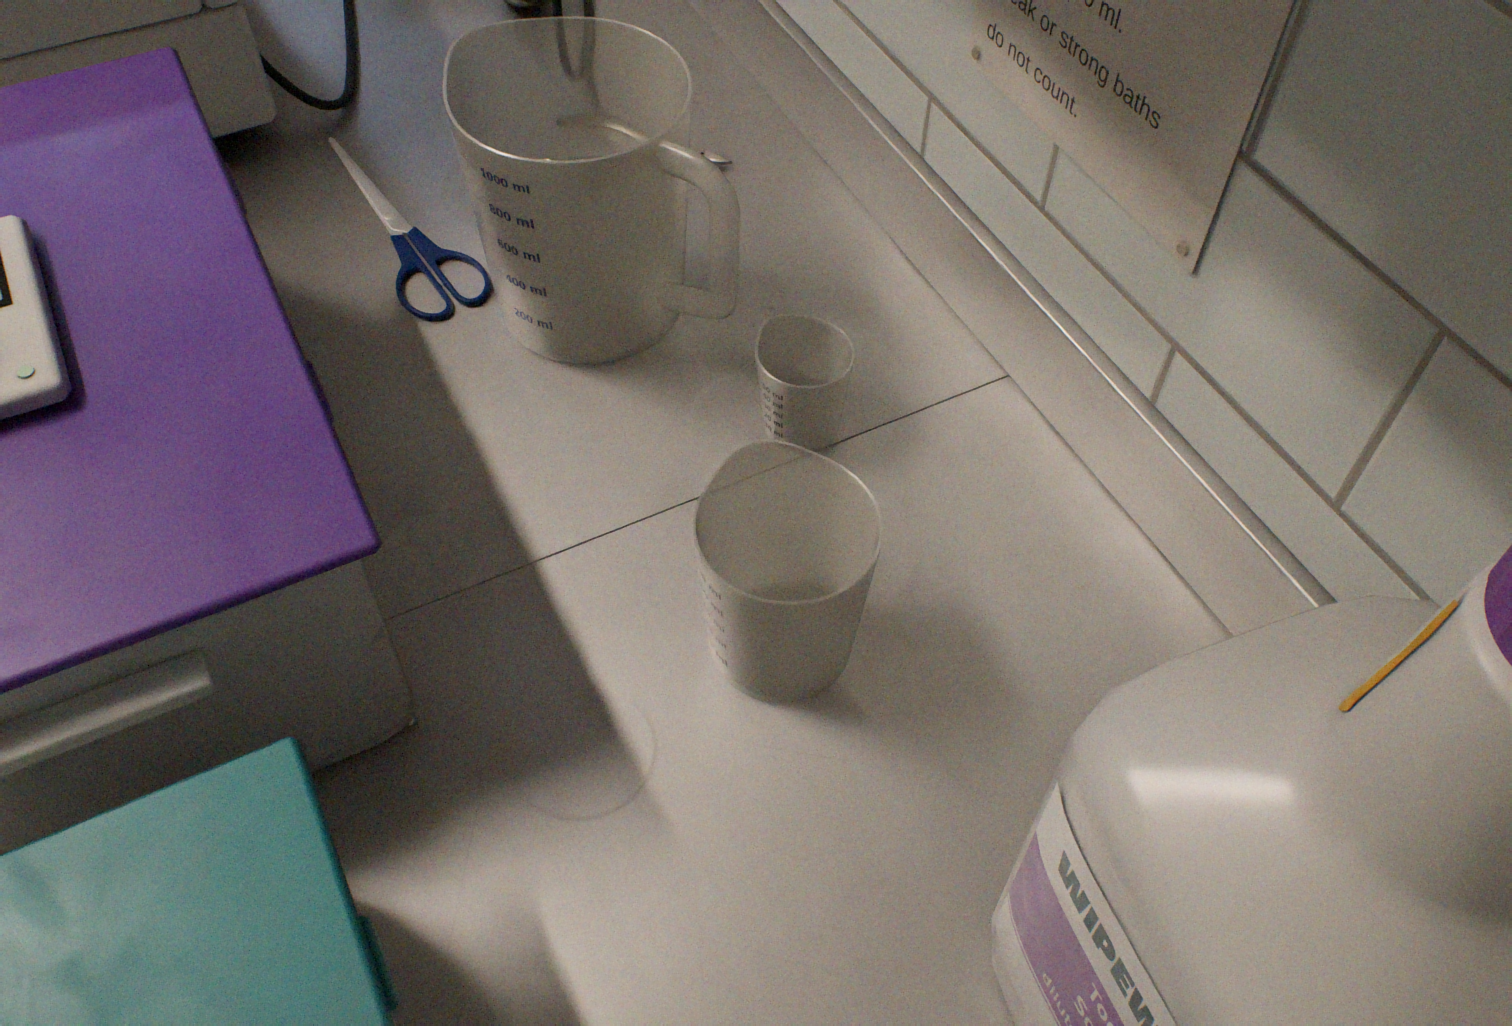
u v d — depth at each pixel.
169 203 0.564
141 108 0.605
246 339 0.514
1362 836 0.323
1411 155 0.426
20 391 0.480
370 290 0.724
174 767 0.495
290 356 0.509
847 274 0.741
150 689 0.442
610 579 0.608
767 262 0.746
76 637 0.429
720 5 0.860
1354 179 0.450
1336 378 0.491
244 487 0.469
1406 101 0.420
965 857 0.527
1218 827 0.346
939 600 0.605
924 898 0.517
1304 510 0.533
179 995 0.378
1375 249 0.453
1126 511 0.639
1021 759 0.555
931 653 0.587
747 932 0.507
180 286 0.532
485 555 0.615
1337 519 0.517
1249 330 0.525
